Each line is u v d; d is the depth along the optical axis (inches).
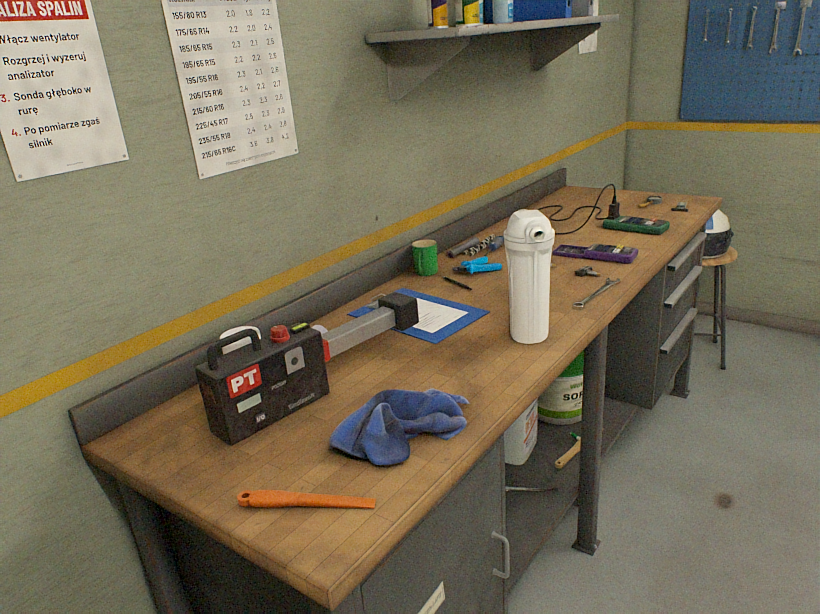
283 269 63.86
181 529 52.02
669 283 89.88
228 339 46.72
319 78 63.06
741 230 131.19
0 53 40.57
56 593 50.54
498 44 88.89
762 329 133.84
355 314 68.20
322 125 64.56
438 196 83.77
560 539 84.01
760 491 89.49
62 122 44.33
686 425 104.96
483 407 49.96
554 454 86.35
